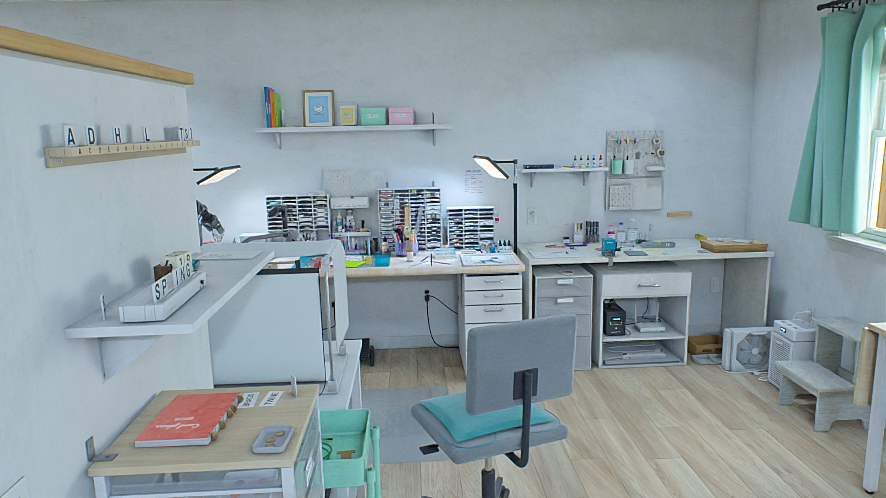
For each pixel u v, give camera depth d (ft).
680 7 14.543
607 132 14.968
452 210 14.913
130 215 4.598
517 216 15.211
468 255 13.927
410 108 14.043
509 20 14.377
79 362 3.840
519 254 14.688
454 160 14.880
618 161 14.770
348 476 5.389
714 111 15.025
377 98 14.521
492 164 13.628
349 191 14.791
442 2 14.222
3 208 3.170
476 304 13.162
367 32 14.246
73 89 3.868
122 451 4.019
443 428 7.627
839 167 11.353
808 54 12.915
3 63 3.206
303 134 14.572
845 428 11.102
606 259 13.460
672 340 14.738
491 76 14.579
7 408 3.153
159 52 14.069
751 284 14.481
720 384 13.073
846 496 9.102
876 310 11.235
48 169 3.575
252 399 4.753
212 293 4.415
